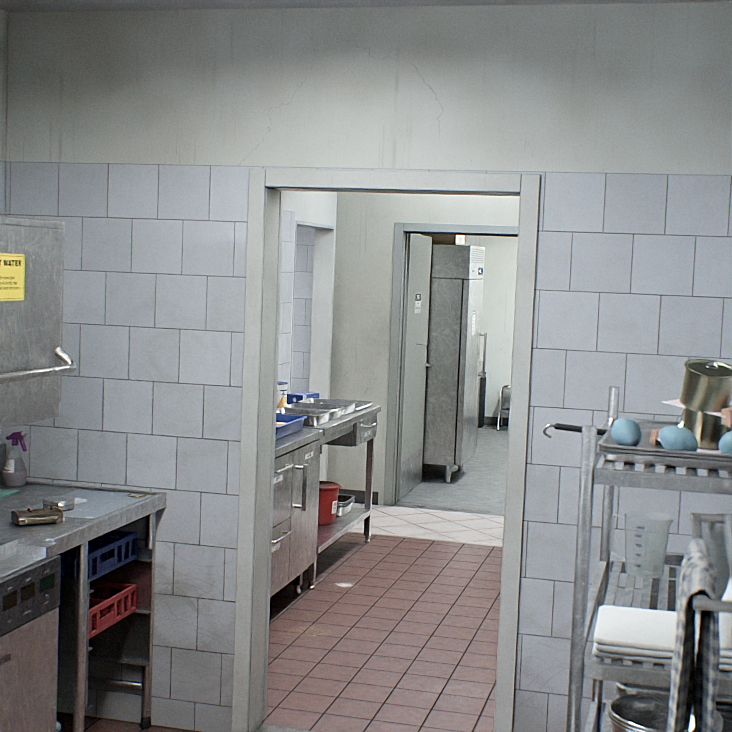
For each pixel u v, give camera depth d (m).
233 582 4.638
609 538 3.259
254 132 4.499
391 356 9.248
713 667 1.660
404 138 4.364
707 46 4.090
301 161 4.463
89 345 4.719
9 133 4.744
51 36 4.673
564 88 4.214
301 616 6.313
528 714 4.392
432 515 9.040
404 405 9.542
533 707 4.386
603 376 4.246
